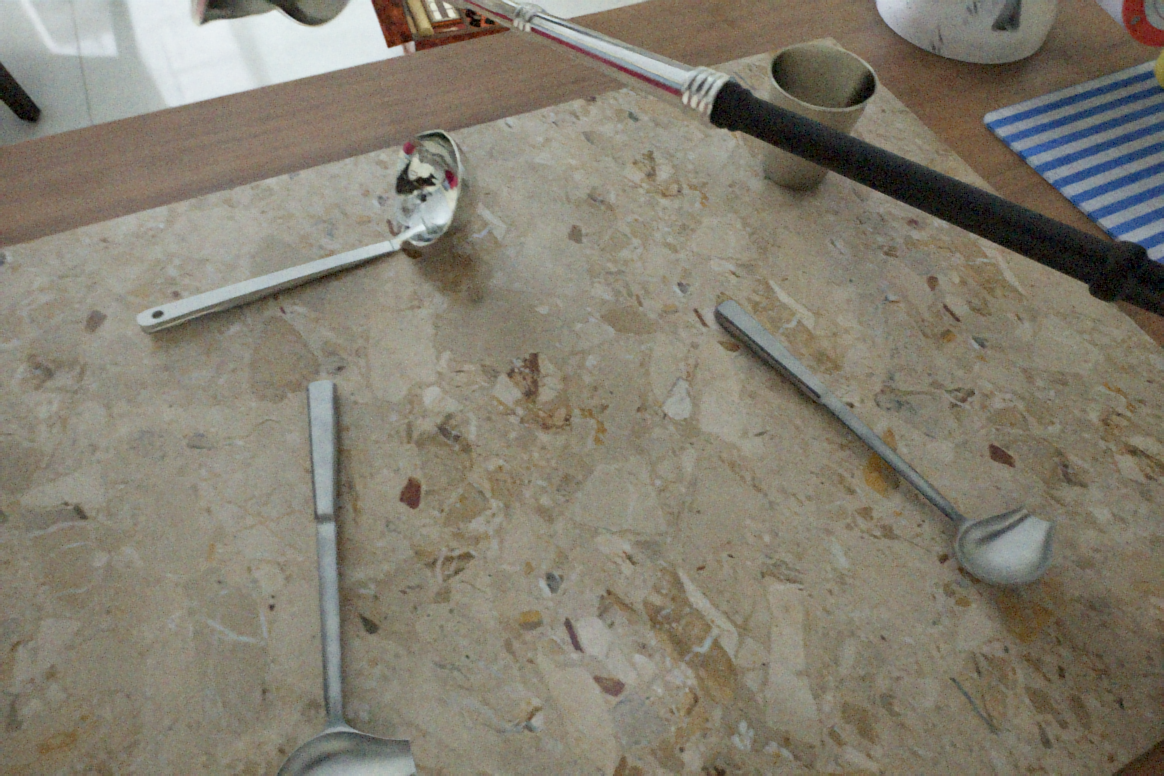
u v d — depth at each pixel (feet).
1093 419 1.457
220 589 1.201
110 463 1.313
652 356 1.492
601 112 1.903
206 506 1.278
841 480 1.360
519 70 1.997
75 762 1.057
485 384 1.439
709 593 1.234
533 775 1.076
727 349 1.510
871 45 2.138
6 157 1.732
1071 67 2.126
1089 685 1.179
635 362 1.483
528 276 1.592
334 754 1.073
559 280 1.590
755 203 1.746
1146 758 1.131
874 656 1.190
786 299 1.590
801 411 1.437
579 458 1.360
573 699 1.135
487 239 1.645
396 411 1.397
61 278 1.533
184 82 5.812
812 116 1.575
